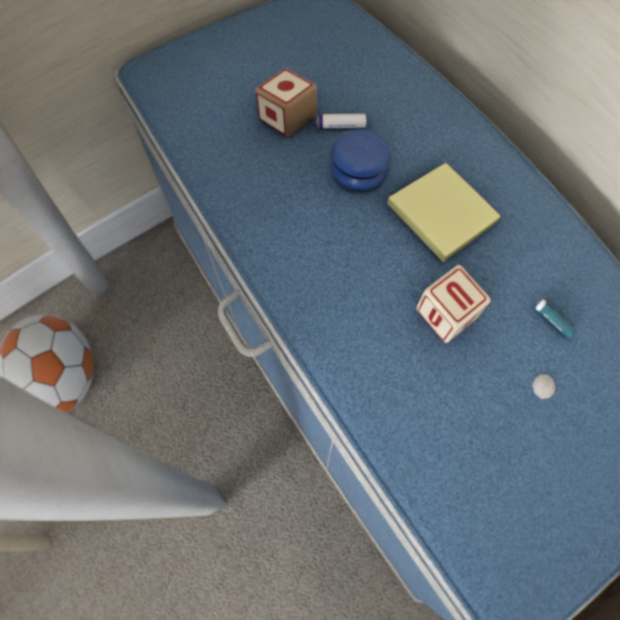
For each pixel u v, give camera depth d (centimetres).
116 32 56.6
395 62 55.8
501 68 55.2
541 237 46.3
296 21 59.1
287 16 59.6
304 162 49.4
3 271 78.5
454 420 39.7
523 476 37.9
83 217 81.3
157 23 59.1
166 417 80.2
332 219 46.8
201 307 87.7
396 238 46.0
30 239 77.1
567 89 48.0
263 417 80.4
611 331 42.5
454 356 41.8
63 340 71.1
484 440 39.1
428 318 42.0
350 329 42.9
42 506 24.4
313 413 50.0
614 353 41.7
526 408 40.0
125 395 81.6
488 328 42.7
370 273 44.7
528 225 46.8
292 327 43.3
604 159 48.8
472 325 42.8
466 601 34.6
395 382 41.1
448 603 36.8
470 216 45.7
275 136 50.8
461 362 41.6
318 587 69.9
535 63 49.9
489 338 42.4
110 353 84.4
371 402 40.6
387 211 47.1
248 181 48.8
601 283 44.6
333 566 71.2
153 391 81.9
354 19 59.3
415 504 37.5
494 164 49.8
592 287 44.3
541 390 40.3
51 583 68.7
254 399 81.5
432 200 46.2
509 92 56.5
